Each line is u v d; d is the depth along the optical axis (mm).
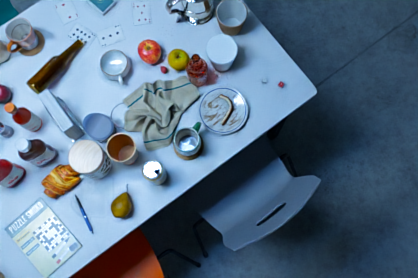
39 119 1616
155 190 1593
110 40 1709
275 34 2500
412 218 2292
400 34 2496
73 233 1565
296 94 1662
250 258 2257
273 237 2278
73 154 1478
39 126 1621
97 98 1663
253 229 1629
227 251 2265
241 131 1635
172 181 1599
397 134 2381
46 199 1589
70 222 1573
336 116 2403
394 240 2271
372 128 2389
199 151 1615
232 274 2242
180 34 1713
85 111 1654
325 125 2394
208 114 1641
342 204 2309
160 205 1583
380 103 2416
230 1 1632
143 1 1741
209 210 1869
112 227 1568
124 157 1608
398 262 2249
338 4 2535
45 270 1536
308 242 2271
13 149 1627
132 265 1833
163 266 2252
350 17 2518
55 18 1729
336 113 2406
